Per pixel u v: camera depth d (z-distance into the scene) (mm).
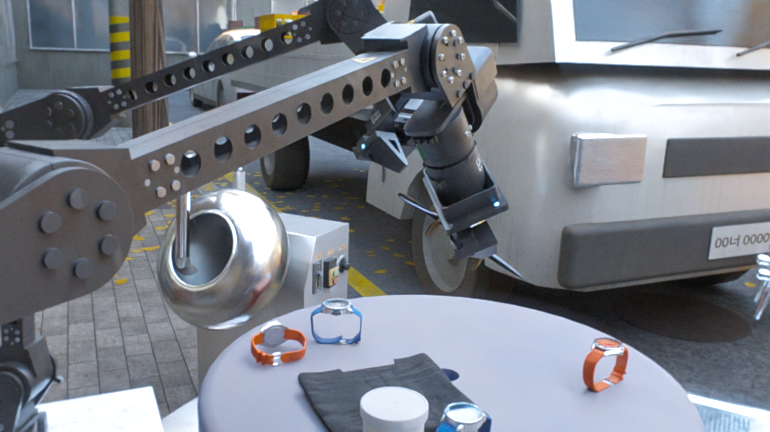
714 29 2451
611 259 2315
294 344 1073
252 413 865
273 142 464
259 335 1031
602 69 2391
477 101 695
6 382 950
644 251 2371
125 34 9360
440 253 3085
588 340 1130
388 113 797
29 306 309
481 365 1024
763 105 2513
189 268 1862
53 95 860
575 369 1022
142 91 879
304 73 4429
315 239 1978
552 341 1121
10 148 352
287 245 1874
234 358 1017
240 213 1837
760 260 1501
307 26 854
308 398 908
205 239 2066
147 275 3463
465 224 701
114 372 2426
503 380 979
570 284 2273
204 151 414
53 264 313
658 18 2390
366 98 549
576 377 996
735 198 2561
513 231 2467
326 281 2044
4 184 309
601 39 2304
